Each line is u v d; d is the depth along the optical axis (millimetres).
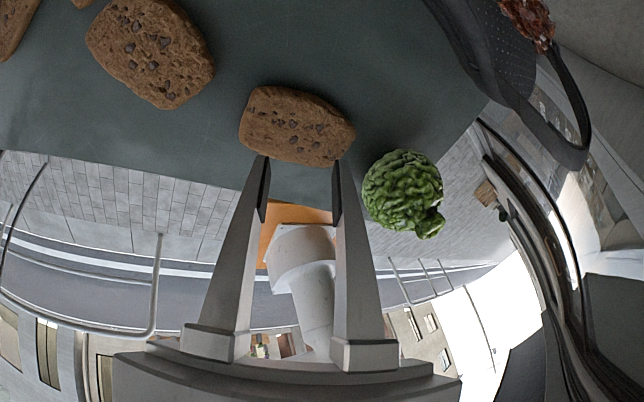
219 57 91
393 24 85
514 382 865
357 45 96
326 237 380
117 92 87
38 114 66
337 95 121
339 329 77
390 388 51
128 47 63
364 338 65
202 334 64
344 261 82
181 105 106
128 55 66
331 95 121
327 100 123
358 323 68
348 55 101
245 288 82
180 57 76
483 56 60
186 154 132
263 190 101
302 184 178
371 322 68
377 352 59
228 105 114
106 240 1449
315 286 332
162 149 124
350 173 102
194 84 89
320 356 273
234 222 90
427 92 125
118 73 71
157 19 58
